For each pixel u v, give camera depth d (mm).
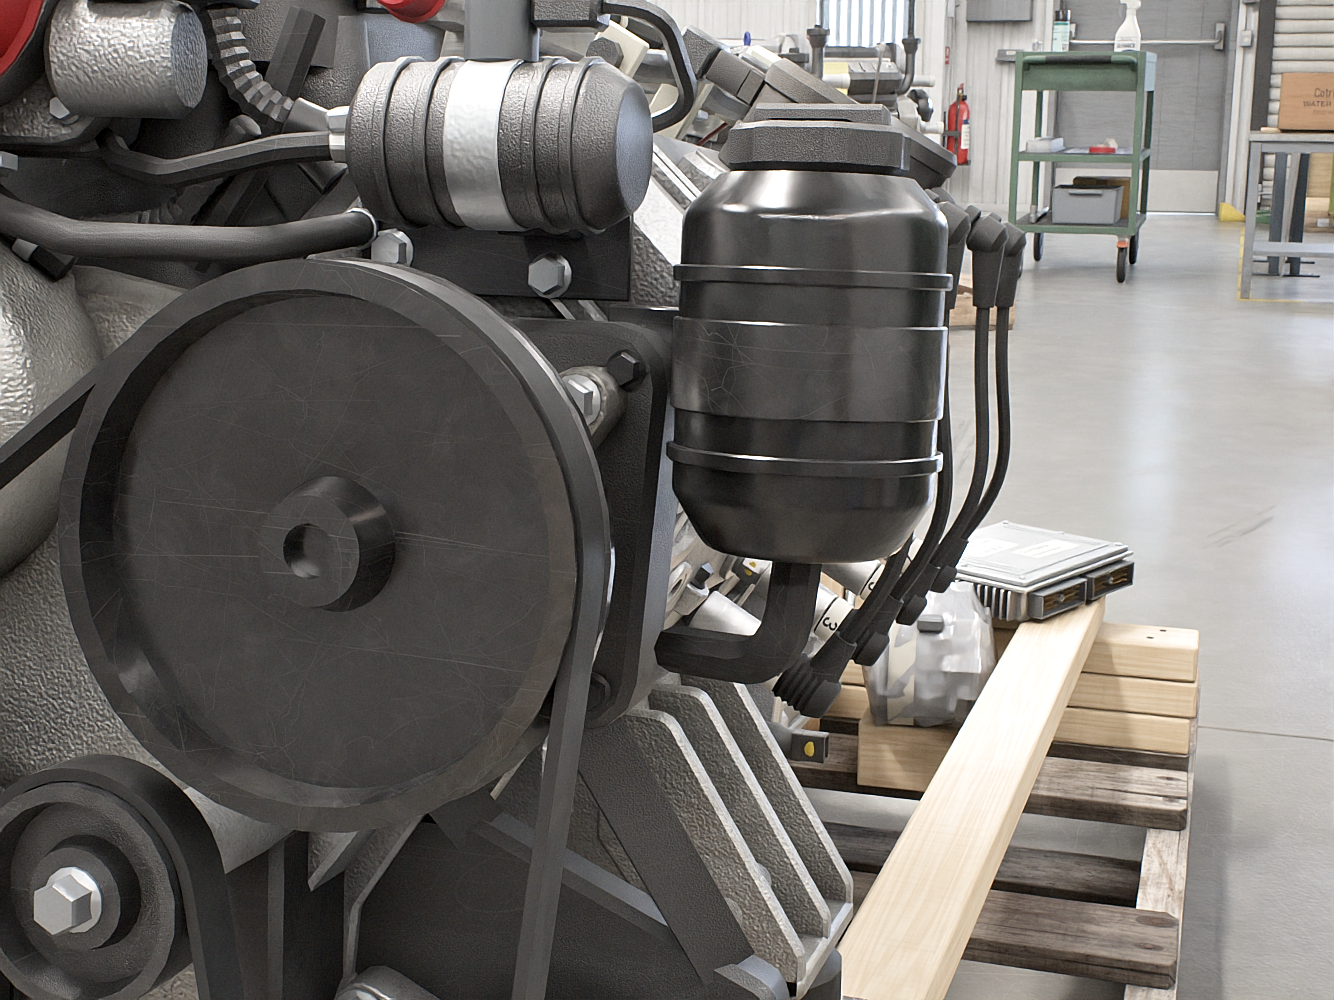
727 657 593
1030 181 11113
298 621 541
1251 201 6718
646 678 636
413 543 528
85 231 608
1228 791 2100
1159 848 1664
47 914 548
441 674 528
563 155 556
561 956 689
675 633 618
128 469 550
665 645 619
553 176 561
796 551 545
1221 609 2820
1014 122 7294
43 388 633
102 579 549
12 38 616
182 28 629
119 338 667
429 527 525
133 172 642
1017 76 7253
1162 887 1584
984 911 1489
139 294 667
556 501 495
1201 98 10855
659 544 627
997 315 1009
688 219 554
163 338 526
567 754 514
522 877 691
